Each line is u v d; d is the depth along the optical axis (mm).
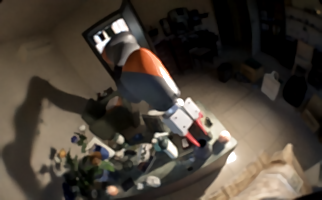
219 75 1935
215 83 2053
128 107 2052
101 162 437
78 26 1544
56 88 1305
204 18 2275
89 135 1695
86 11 1406
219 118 1520
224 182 906
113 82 2684
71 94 1678
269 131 983
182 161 628
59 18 1085
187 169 561
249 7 1219
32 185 291
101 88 2657
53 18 906
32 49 666
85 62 2115
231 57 2455
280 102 1093
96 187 1114
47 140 805
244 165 919
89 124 1855
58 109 1217
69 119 1384
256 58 2017
